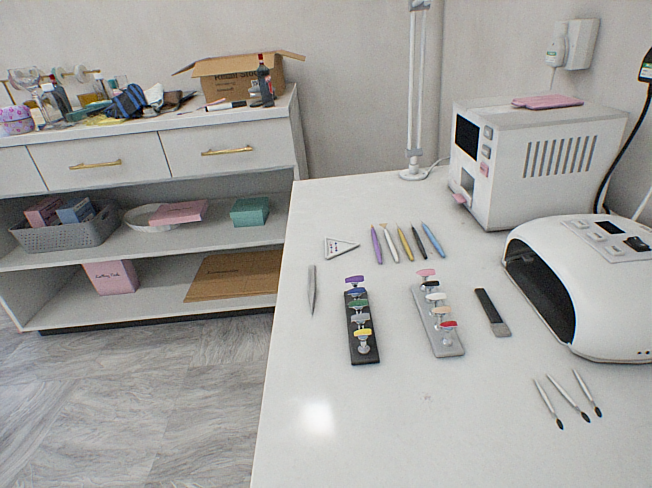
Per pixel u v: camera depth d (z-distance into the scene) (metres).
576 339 0.413
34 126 1.225
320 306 0.538
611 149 0.602
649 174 0.630
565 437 0.345
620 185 0.696
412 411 0.382
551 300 0.499
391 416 0.380
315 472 0.339
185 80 1.638
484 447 0.344
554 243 0.468
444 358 0.437
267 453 0.359
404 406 0.388
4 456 1.201
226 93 1.362
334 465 0.343
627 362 0.403
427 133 1.797
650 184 0.631
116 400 1.350
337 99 1.703
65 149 1.219
